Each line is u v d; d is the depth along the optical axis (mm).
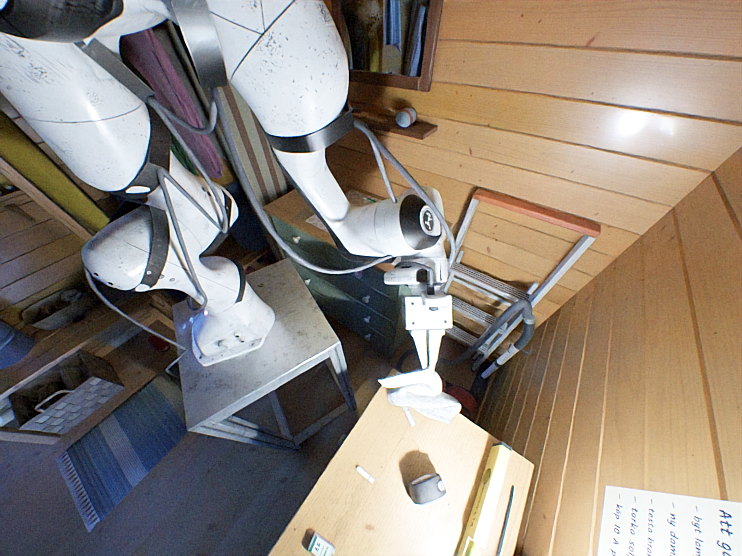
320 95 207
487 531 417
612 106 559
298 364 591
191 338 642
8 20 137
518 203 795
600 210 699
